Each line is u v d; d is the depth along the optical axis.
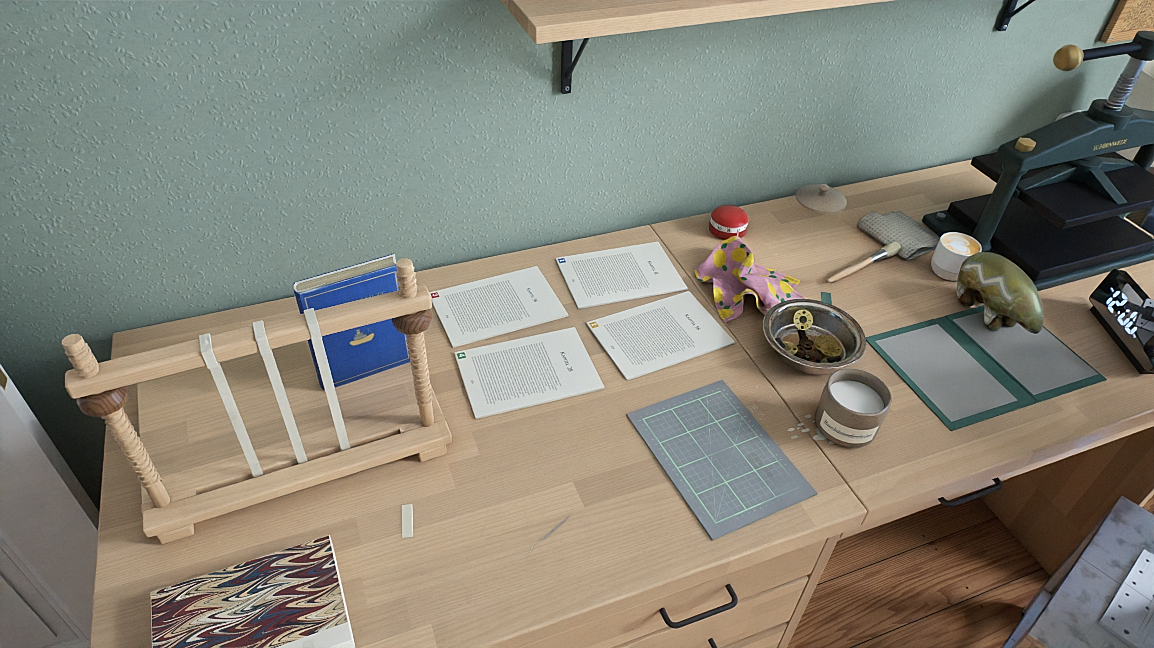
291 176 1.246
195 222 1.237
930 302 1.414
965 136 1.786
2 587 1.345
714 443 1.150
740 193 1.640
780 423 1.187
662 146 1.482
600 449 1.138
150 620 0.924
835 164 1.688
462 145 1.324
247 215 1.262
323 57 1.145
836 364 1.223
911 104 1.655
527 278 1.416
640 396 1.218
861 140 1.670
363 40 1.150
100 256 1.216
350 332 1.103
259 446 1.070
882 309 1.395
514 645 0.942
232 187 1.222
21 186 1.107
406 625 0.931
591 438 1.152
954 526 2.095
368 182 1.304
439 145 1.308
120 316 1.296
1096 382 1.274
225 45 1.085
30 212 1.134
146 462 0.937
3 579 1.334
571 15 1.055
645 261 1.466
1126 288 1.336
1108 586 1.455
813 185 1.536
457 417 1.173
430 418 1.098
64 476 1.242
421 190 1.351
